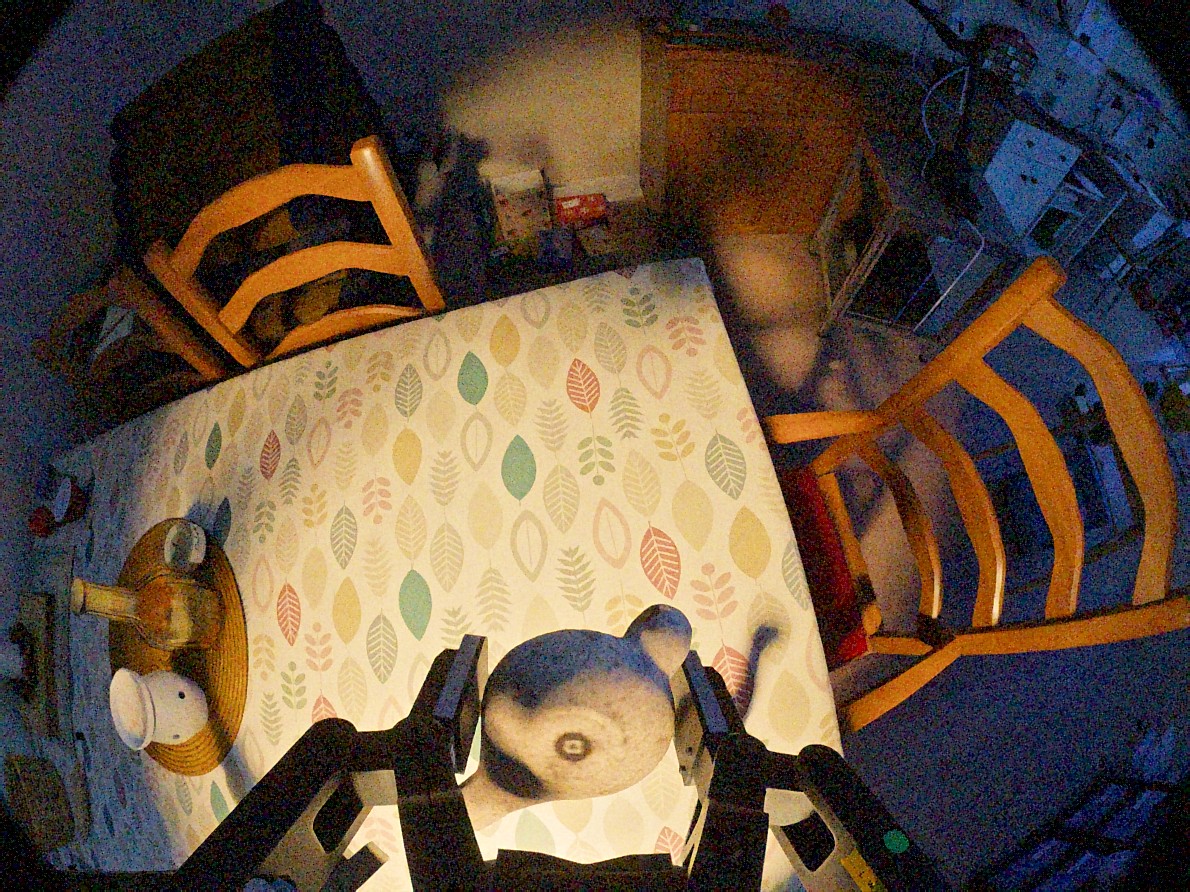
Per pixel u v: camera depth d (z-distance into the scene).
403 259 0.502
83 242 0.623
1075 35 0.508
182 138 0.469
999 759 0.792
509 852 0.055
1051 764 0.723
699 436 0.452
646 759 0.099
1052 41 0.632
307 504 0.455
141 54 0.566
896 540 1.112
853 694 0.965
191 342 0.534
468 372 0.503
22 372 0.474
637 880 0.050
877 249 0.980
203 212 0.368
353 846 0.305
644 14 0.981
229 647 0.388
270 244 0.593
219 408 0.521
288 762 0.060
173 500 0.472
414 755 0.071
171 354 0.728
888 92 0.879
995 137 0.926
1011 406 0.352
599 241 1.541
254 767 0.336
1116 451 0.633
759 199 1.334
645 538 0.417
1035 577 0.996
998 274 0.871
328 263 0.497
